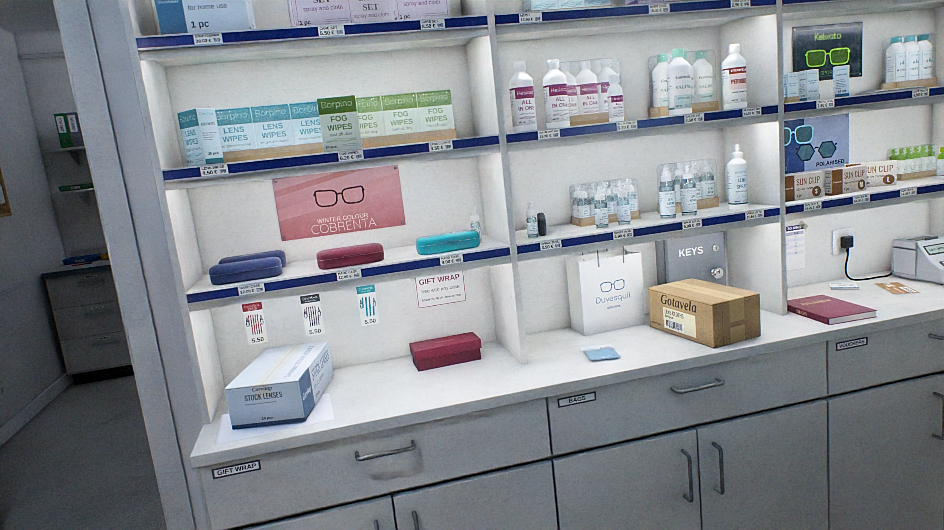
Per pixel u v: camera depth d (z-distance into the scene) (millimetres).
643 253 2006
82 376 4989
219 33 1406
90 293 4847
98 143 1604
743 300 1675
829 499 1809
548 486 1590
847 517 1832
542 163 1883
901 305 1846
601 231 1704
